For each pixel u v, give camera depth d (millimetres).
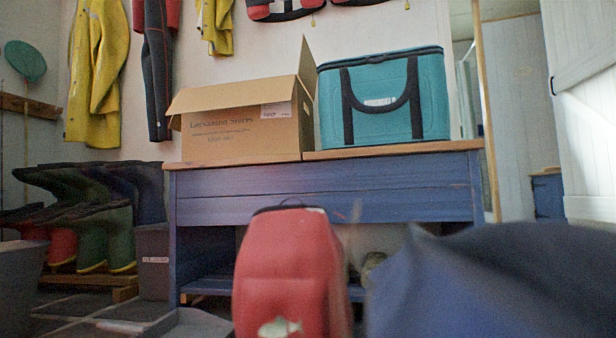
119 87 1404
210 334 693
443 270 192
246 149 830
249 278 522
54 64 1494
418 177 688
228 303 908
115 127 1338
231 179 807
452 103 1029
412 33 1083
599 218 1460
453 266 174
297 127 804
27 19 1385
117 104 1336
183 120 882
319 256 512
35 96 1400
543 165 2533
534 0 2892
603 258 281
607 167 1416
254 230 573
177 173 852
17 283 685
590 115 1479
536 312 108
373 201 710
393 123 748
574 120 1627
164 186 1294
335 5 1167
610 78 1362
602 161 1445
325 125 802
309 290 490
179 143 1293
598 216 1466
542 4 1850
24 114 1327
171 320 734
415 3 1090
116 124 1342
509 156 2603
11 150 1294
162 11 1246
